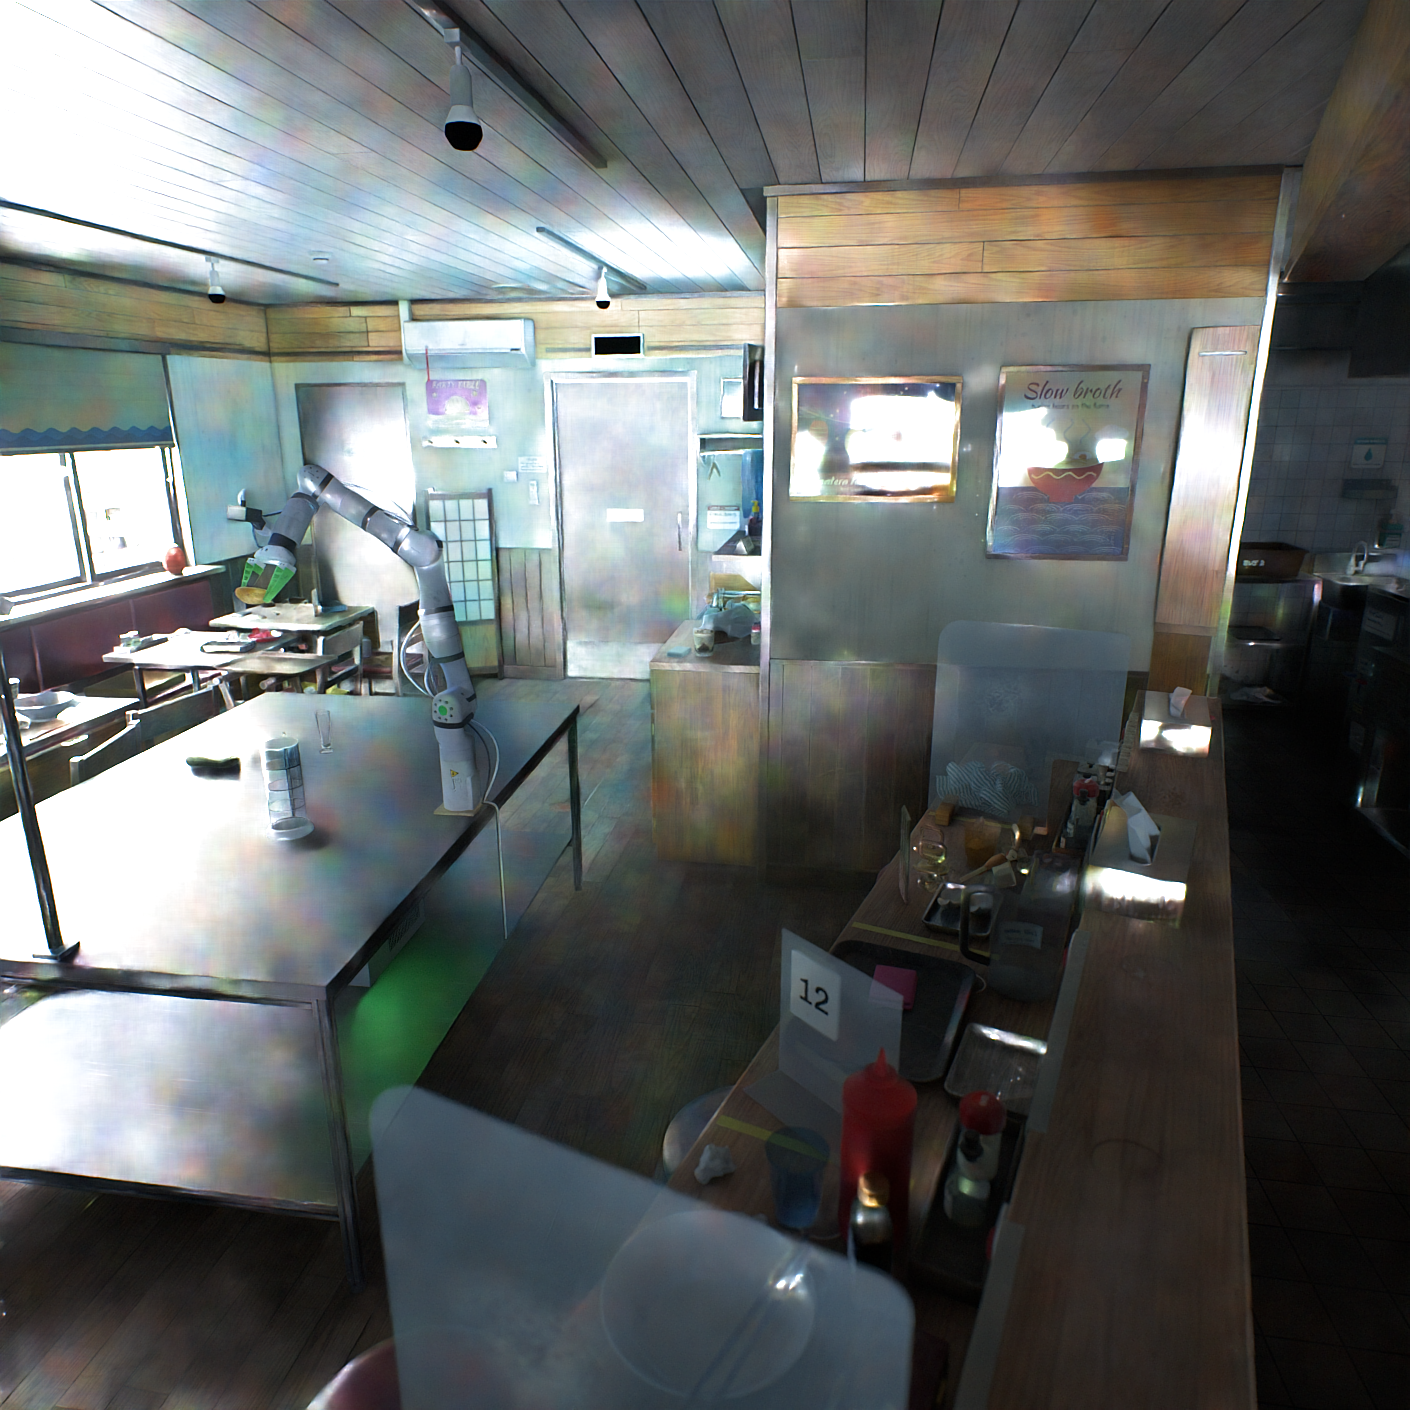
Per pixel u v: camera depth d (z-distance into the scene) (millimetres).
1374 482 5661
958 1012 1491
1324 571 5809
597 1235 2220
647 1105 2636
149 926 2077
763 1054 1417
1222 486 3124
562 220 3720
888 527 3415
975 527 3366
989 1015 1506
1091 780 2124
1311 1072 2751
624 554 6585
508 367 6303
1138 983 1233
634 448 6380
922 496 3353
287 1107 2302
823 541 3465
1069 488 3274
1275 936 3461
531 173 2988
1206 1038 1124
